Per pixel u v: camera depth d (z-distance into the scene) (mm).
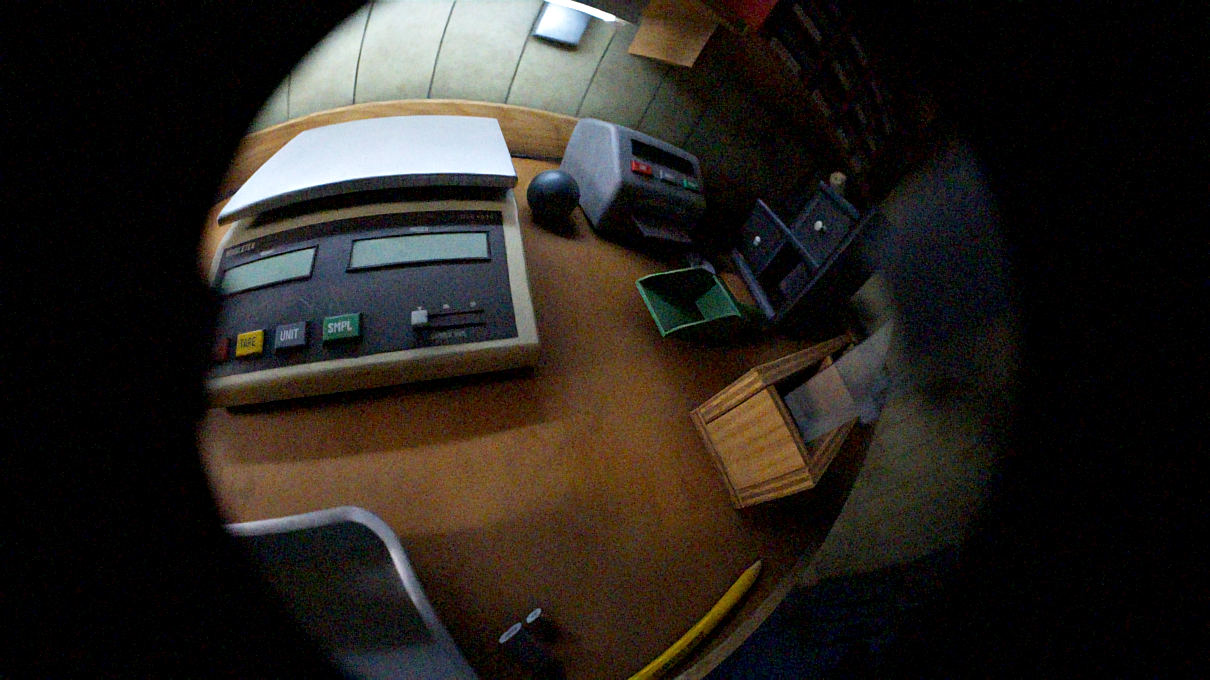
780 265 397
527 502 143
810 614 893
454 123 210
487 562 114
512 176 174
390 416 134
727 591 145
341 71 139
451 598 94
